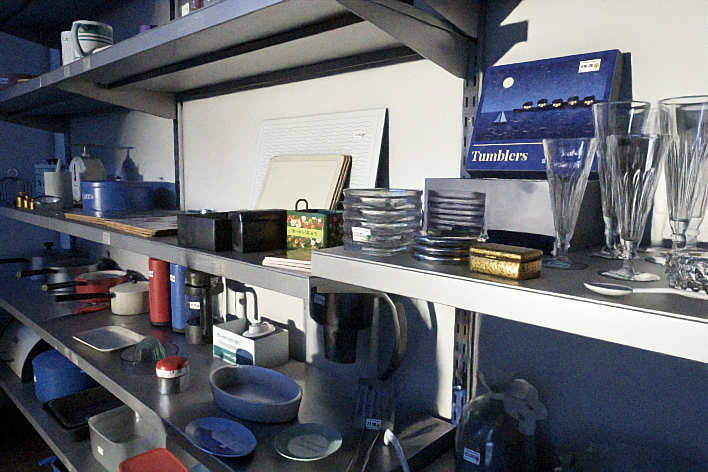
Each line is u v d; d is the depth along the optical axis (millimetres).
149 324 1429
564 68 684
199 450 805
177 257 806
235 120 1294
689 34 613
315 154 1060
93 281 1634
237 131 1291
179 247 799
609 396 710
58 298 1396
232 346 1135
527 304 403
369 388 907
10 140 2182
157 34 795
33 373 1650
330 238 737
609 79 639
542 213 565
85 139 2034
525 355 793
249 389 996
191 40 866
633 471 696
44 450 1914
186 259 786
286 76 1113
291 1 582
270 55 907
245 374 1023
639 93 655
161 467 1155
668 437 663
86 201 1433
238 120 1284
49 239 2327
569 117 660
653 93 644
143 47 832
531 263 430
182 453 1343
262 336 1122
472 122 812
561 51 719
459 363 863
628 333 353
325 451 781
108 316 1501
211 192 1401
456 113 845
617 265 506
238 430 833
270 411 860
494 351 830
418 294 478
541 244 568
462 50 790
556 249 557
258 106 1222
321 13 710
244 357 1107
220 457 770
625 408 697
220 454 753
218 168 1367
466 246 490
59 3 1742
